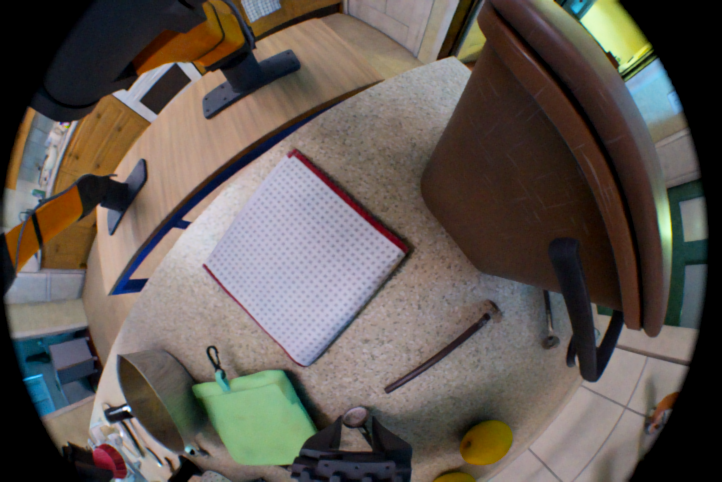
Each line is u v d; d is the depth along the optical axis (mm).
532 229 80
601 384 118
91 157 598
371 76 280
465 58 1119
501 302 187
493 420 162
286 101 277
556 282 80
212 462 167
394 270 189
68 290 737
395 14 948
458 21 706
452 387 181
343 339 185
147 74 619
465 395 180
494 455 118
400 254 177
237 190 194
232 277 181
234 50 162
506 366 182
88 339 988
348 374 183
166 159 272
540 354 182
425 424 178
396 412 179
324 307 178
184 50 70
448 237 191
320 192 185
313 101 276
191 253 189
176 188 268
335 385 182
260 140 278
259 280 182
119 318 1052
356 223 184
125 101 612
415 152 196
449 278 189
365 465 87
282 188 186
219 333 184
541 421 173
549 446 125
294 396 166
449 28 762
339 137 197
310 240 185
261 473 169
